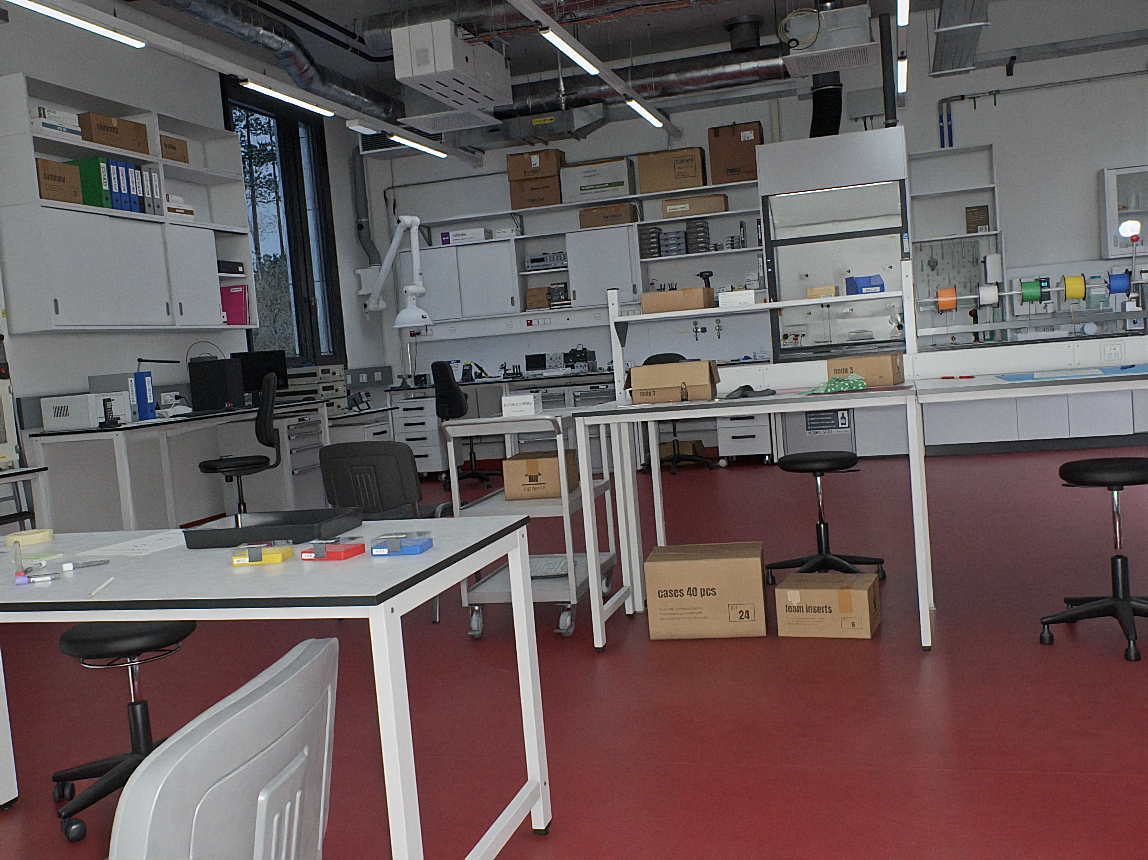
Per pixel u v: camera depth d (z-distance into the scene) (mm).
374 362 11092
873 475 8274
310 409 8927
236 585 2022
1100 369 3860
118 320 7002
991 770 2745
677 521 6929
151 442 7738
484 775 2994
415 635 4595
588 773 2946
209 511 8329
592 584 4079
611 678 3771
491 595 4432
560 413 4905
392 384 11323
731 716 3293
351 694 3841
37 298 6456
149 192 7380
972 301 9562
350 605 1849
